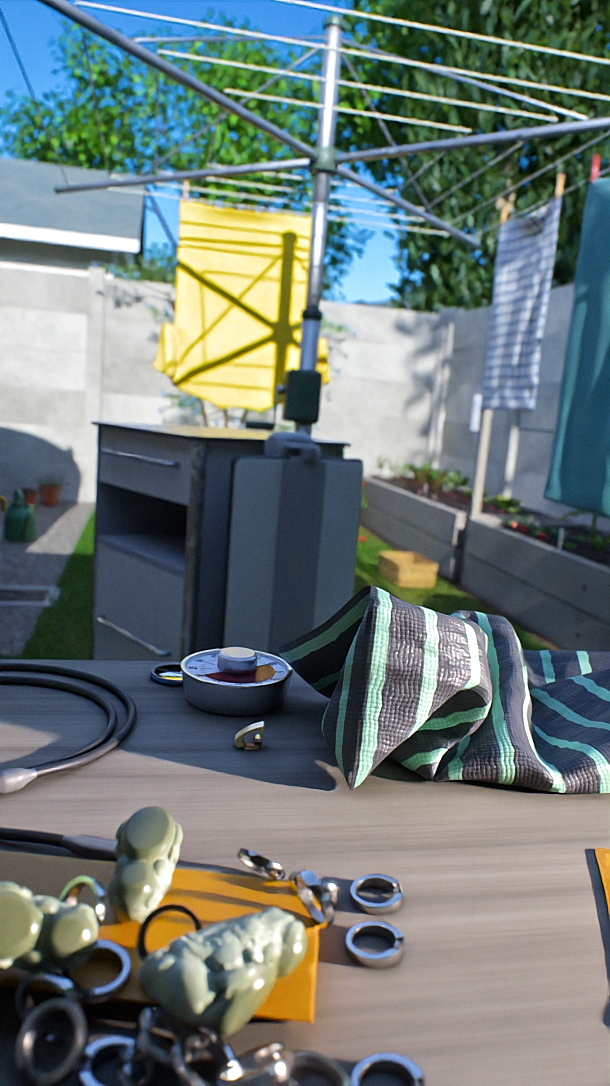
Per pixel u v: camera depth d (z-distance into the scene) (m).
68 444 6.619
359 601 0.471
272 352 2.947
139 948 0.264
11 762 0.430
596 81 8.418
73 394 6.549
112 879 0.300
